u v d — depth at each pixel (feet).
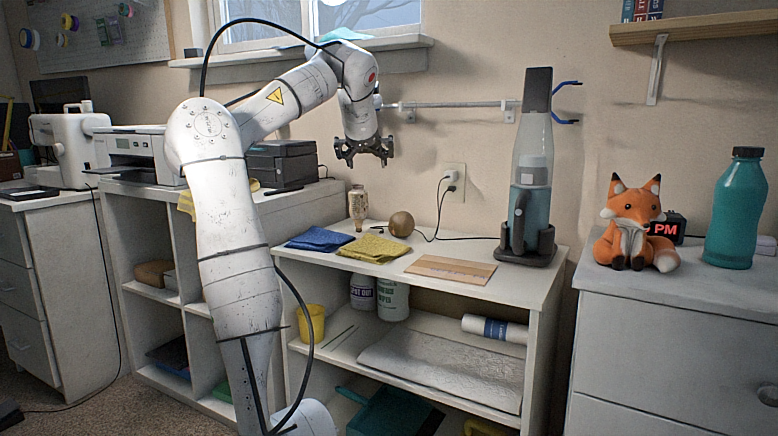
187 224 4.445
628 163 3.309
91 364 5.133
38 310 4.648
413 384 3.267
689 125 3.064
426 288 4.383
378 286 4.231
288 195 3.905
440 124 4.017
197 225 1.720
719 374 2.168
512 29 3.518
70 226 4.766
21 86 8.097
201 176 1.719
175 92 5.858
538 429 3.298
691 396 2.256
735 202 2.420
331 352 3.715
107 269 5.167
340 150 3.236
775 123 2.829
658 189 2.416
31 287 4.579
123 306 5.180
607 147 3.357
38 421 4.700
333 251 3.535
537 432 3.262
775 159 2.869
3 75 7.911
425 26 3.882
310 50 4.114
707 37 2.813
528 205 3.134
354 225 4.328
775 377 2.053
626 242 2.480
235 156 1.807
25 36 7.602
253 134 2.137
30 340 4.953
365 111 2.730
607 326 2.393
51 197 4.625
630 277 2.409
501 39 3.578
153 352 5.374
